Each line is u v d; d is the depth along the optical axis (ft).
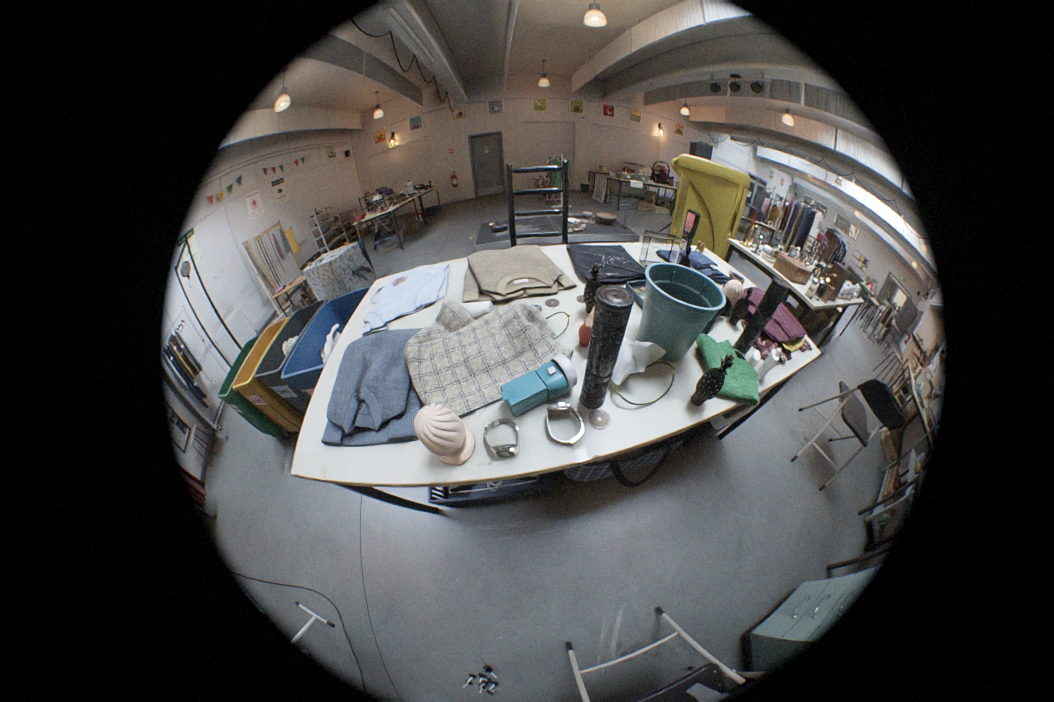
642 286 2.092
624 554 2.244
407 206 18.640
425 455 1.022
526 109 14.037
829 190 9.091
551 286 2.029
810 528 1.556
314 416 1.082
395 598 1.464
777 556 1.522
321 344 2.565
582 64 8.822
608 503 2.789
